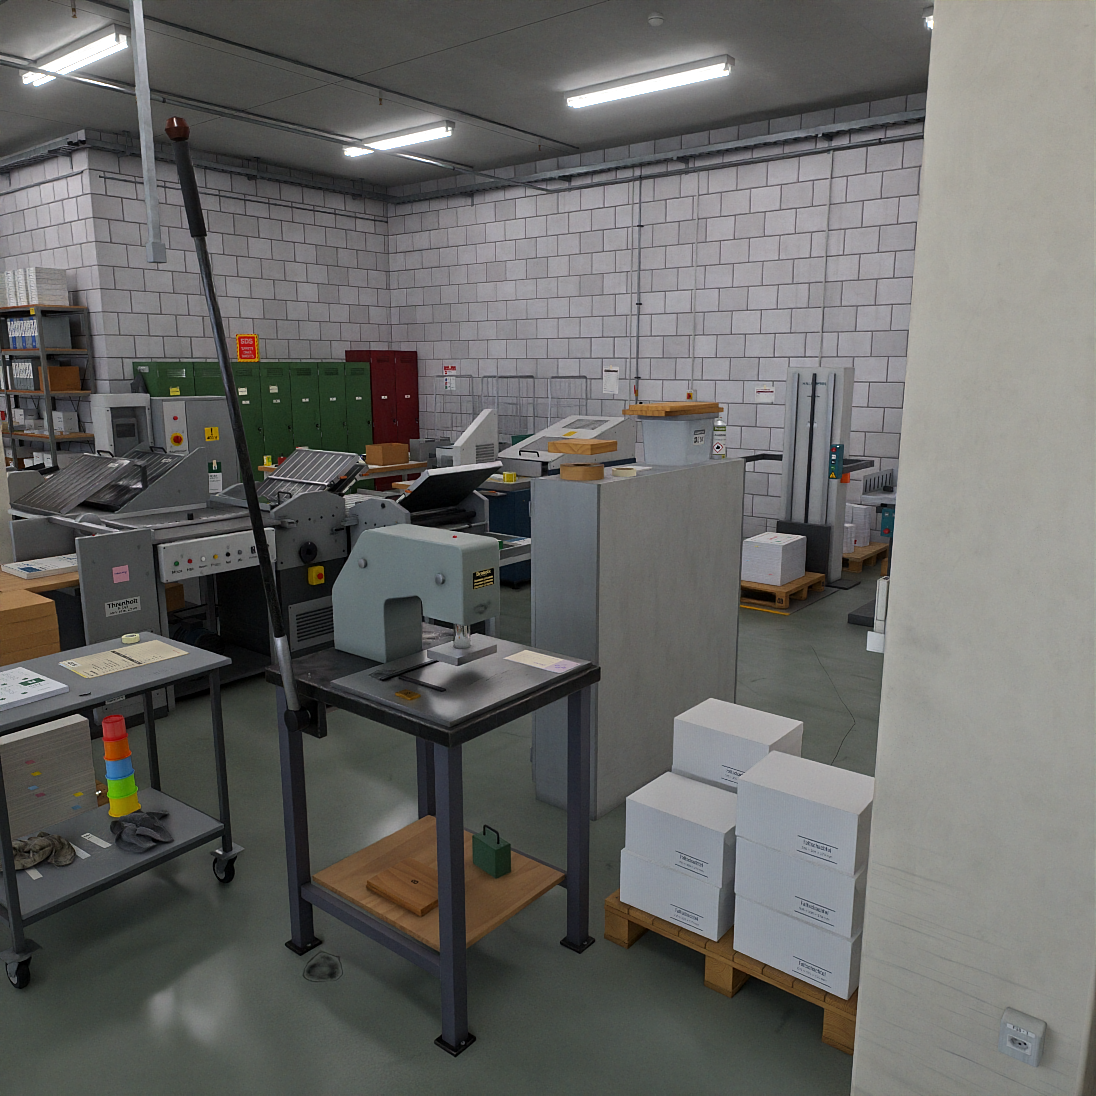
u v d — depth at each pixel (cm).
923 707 185.7
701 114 841.7
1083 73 152.1
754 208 881.8
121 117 852.1
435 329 1175.9
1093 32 150.3
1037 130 157.5
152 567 447.3
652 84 721.2
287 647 246.8
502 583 745.9
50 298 927.3
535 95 782.4
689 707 407.5
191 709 473.2
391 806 369.3
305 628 534.7
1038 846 175.9
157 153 930.5
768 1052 237.2
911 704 187.2
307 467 565.6
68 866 280.9
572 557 342.8
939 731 184.4
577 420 832.2
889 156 797.2
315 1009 253.0
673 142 924.5
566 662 262.0
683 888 264.6
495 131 902.9
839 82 746.2
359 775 397.1
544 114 841.7
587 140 939.3
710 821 260.1
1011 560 170.9
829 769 254.5
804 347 872.5
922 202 170.9
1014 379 165.8
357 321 1181.7
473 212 1105.0
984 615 175.5
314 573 529.7
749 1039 241.7
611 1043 240.3
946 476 175.8
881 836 195.8
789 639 593.9
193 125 880.5
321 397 1089.9
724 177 896.0
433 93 776.6
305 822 272.6
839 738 436.5
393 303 1217.2
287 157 1016.4
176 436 600.9
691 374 948.5
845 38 645.6
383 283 1207.3
